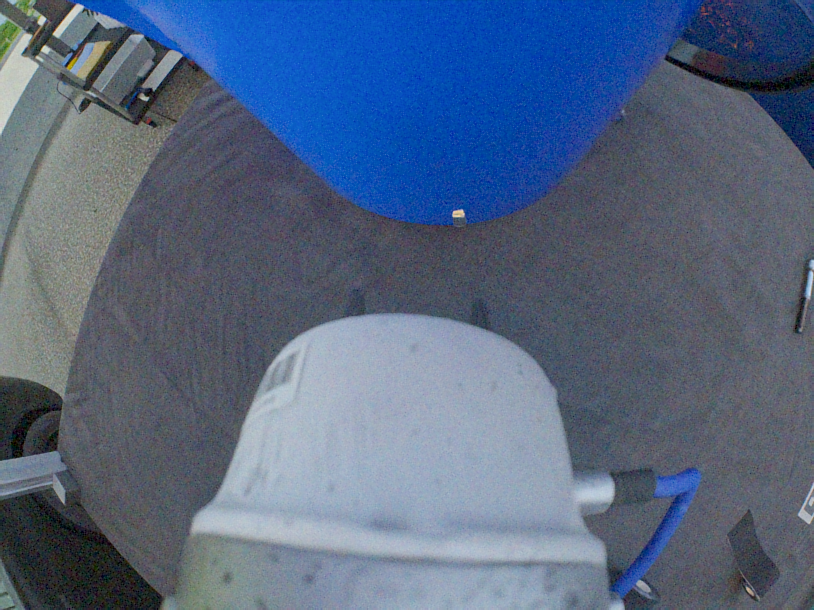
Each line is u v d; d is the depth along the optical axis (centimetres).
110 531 23.0
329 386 6.4
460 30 5.5
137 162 131.3
